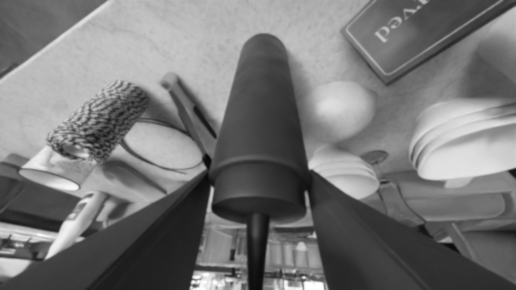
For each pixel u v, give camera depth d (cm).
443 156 24.2
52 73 22.4
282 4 15.4
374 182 25.6
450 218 35.2
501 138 20.8
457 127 18.0
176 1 15.7
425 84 20.6
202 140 31.7
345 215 5.5
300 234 130.0
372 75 20.1
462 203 33.2
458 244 210.1
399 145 29.5
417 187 32.9
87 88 24.0
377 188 25.9
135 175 42.8
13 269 147.0
